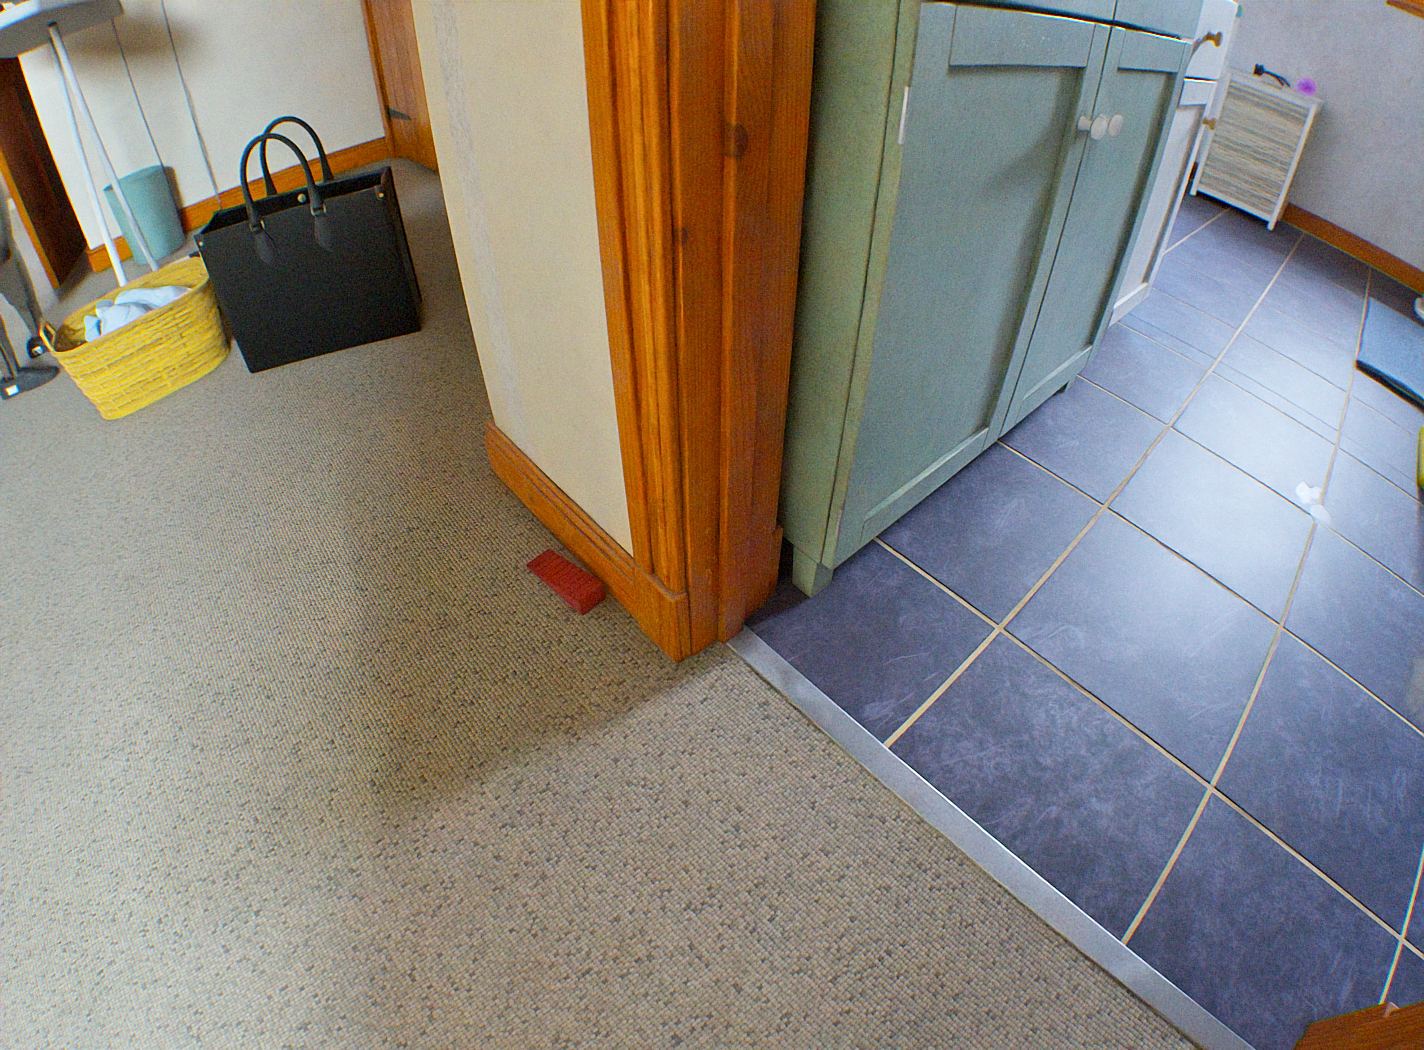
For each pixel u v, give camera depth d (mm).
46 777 617
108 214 1792
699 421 571
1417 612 824
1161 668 784
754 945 573
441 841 635
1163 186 1107
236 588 862
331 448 1086
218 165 2002
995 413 919
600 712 753
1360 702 719
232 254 1090
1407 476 1083
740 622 817
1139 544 941
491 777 691
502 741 723
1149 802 656
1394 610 830
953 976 544
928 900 600
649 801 679
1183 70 772
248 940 532
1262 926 535
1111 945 546
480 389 1202
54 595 830
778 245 513
